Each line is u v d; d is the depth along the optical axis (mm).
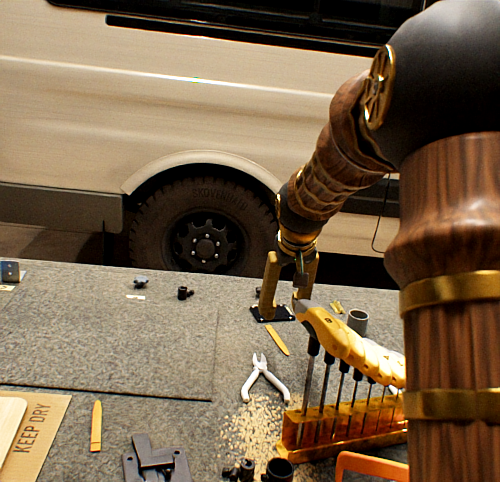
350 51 2469
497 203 295
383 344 1323
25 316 1243
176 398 1046
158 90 2456
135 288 1439
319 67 2457
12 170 2580
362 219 2733
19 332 1182
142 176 2591
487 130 314
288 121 2537
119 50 2402
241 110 2503
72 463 873
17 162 2563
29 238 3613
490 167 304
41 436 913
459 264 292
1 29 2360
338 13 4136
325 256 3921
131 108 2492
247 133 2551
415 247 305
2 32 2364
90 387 1041
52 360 1103
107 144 2540
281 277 3509
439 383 284
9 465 849
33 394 1006
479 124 314
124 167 2585
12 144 2529
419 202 322
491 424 264
